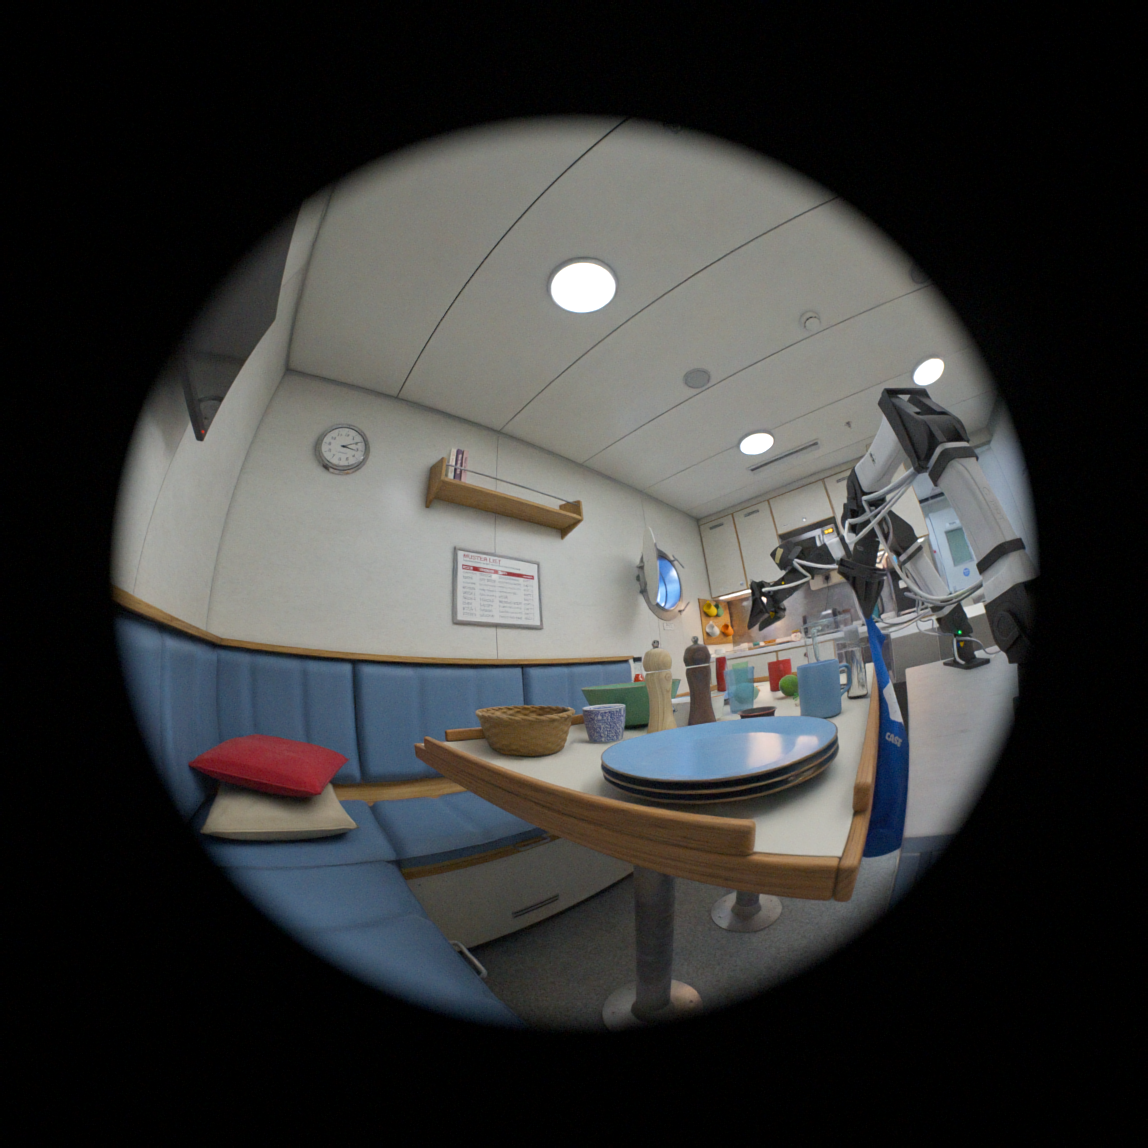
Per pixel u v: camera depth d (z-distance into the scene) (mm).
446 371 1327
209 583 726
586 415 1740
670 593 2612
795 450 2003
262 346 645
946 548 2447
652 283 963
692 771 288
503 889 671
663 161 482
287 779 486
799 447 1963
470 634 1431
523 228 725
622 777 303
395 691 1079
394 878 434
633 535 2382
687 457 2158
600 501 2239
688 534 2948
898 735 388
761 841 166
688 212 654
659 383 1512
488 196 590
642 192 599
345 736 908
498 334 1175
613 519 2279
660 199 619
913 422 274
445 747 484
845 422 1654
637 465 2243
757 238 701
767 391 1505
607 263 882
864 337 1004
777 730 367
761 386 1475
